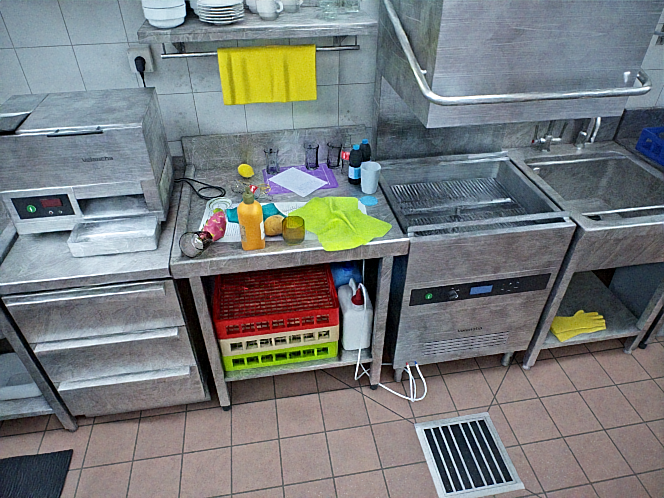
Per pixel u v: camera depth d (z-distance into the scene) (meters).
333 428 1.978
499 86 1.307
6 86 1.705
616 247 1.840
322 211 1.731
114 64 1.724
